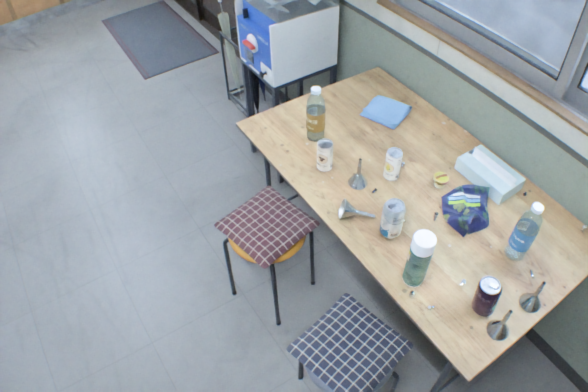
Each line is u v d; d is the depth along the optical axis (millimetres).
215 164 2661
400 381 1822
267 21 1941
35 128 2930
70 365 1864
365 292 2103
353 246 1389
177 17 3880
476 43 1574
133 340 1950
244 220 1766
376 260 1354
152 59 3428
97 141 2820
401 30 1809
